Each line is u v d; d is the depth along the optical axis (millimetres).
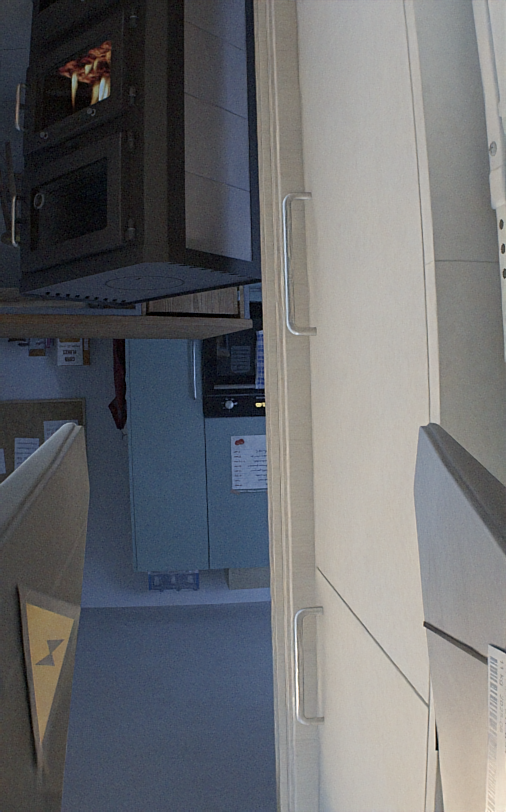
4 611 73
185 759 2290
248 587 3906
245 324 2837
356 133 654
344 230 728
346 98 686
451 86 463
